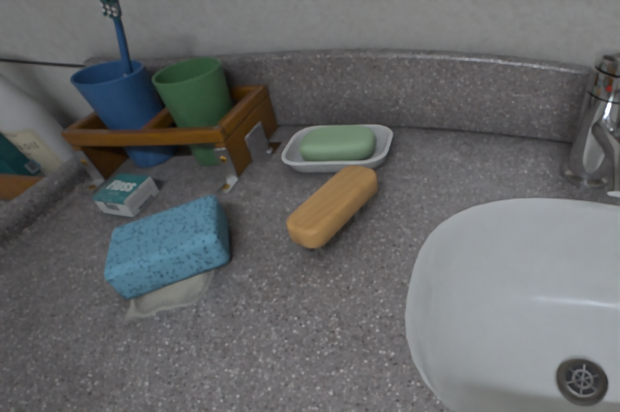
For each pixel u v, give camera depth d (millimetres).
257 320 280
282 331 275
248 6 338
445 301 394
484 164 402
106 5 271
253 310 284
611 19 333
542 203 380
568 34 352
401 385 258
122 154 395
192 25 352
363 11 345
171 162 399
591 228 399
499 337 435
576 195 382
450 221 354
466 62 369
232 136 352
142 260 262
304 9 343
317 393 251
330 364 263
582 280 446
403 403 251
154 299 285
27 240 319
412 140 424
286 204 355
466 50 377
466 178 386
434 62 371
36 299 278
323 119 432
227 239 312
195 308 282
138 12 343
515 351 432
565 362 430
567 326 451
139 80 331
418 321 318
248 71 379
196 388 245
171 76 338
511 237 404
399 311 291
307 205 303
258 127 392
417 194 368
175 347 262
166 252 268
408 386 258
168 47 371
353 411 246
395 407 249
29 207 323
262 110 395
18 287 284
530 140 437
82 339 259
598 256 425
